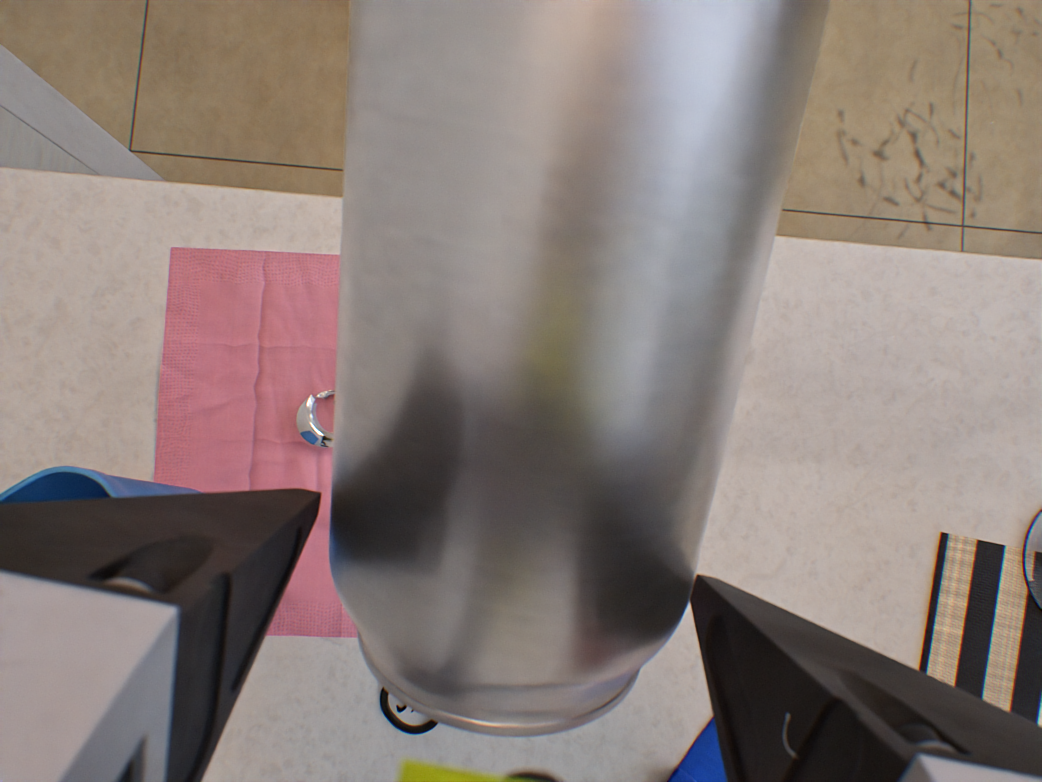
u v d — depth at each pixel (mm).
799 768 90
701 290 90
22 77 377
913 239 1187
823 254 347
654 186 83
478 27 78
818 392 342
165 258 332
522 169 81
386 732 322
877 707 90
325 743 321
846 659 102
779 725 95
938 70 1209
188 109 1145
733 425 339
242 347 330
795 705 93
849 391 343
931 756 74
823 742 86
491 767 323
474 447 93
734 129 84
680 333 91
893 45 1208
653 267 86
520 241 84
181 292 331
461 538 98
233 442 327
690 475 103
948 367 346
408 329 93
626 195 82
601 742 326
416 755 322
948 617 336
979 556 338
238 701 320
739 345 102
